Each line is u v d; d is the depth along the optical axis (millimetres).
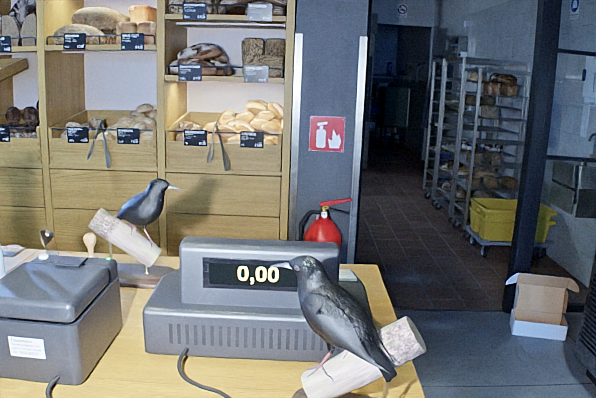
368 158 8828
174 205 2424
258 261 749
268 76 2304
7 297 644
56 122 2435
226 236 2458
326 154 2324
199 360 769
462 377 2408
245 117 2598
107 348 784
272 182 2394
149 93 2753
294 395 678
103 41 2315
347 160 2329
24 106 2771
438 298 3308
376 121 12179
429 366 2503
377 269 1168
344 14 2176
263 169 2383
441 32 7840
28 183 2403
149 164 2381
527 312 2934
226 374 736
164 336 751
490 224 3989
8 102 2709
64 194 2415
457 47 6894
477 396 2253
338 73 2237
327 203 2259
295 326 745
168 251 2479
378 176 7288
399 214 5319
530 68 4611
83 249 2482
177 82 2530
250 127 2528
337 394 612
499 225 3991
